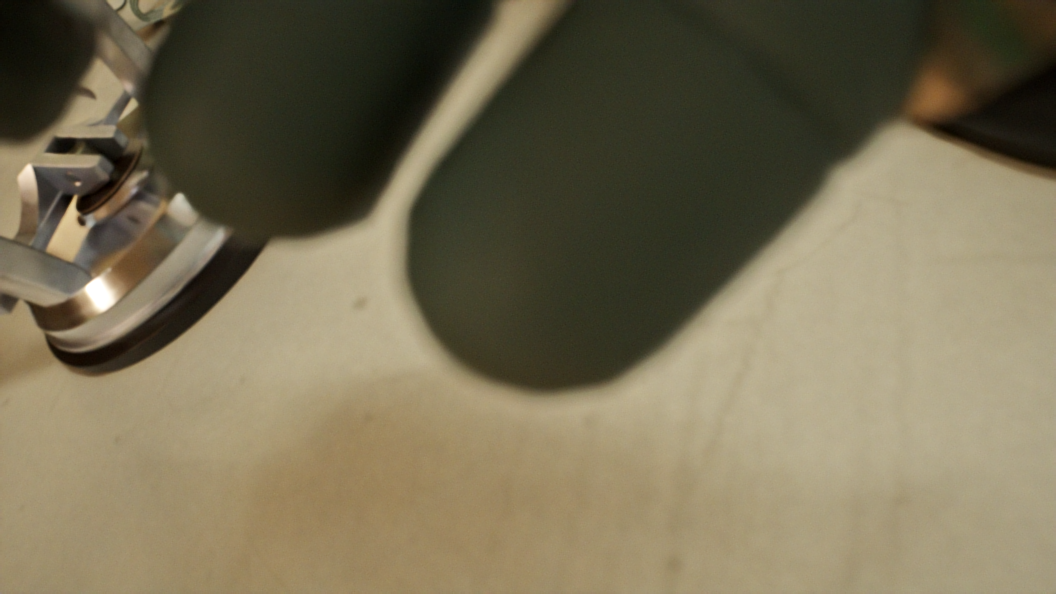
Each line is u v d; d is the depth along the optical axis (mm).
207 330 156
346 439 119
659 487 90
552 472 98
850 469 81
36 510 149
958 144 97
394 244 143
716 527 84
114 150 171
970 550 69
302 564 108
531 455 101
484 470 103
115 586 124
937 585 69
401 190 153
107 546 131
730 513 84
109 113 188
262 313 150
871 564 73
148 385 155
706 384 95
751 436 89
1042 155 88
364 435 118
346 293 141
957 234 90
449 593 95
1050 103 90
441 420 112
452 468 106
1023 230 86
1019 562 67
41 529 144
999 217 88
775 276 100
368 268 143
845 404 85
